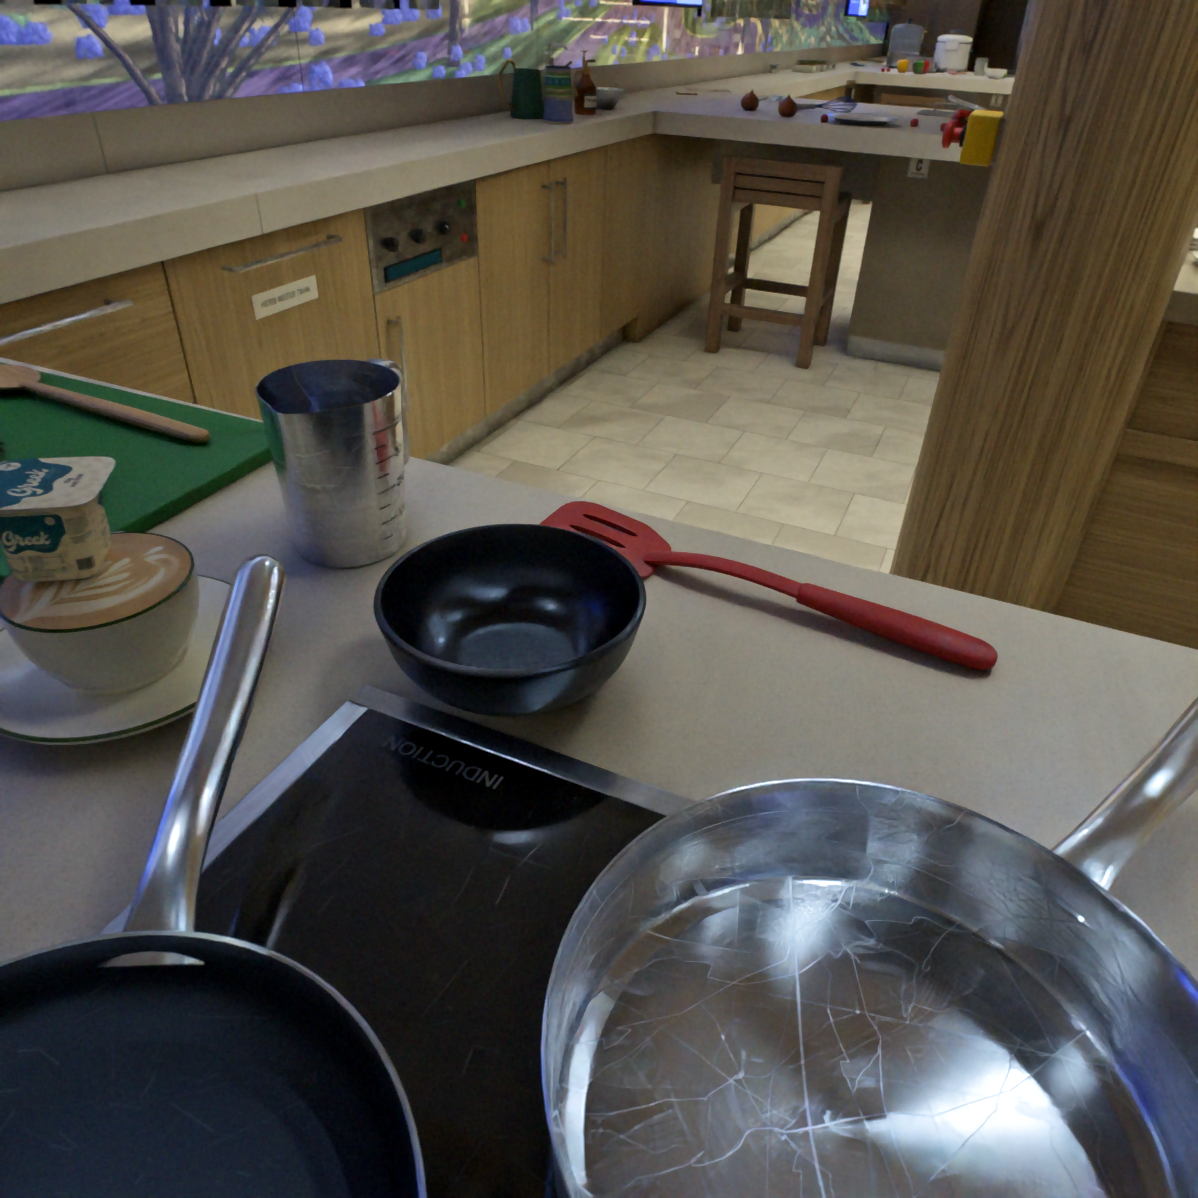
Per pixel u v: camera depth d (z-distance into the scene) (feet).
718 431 10.197
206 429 2.480
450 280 8.040
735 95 13.548
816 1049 1.070
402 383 2.128
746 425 10.372
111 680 1.505
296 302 6.335
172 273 5.319
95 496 1.441
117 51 5.957
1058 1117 1.010
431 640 1.676
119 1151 0.946
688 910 1.224
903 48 30.491
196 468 2.276
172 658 1.573
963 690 1.694
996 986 1.147
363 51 8.073
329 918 1.219
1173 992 0.961
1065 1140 0.988
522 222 8.937
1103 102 3.805
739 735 1.569
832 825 1.213
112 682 1.512
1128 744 1.581
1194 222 4.120
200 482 2.212
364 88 8.195
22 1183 0.916
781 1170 0.955
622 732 1.566
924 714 1.632
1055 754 1.554
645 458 9.524
